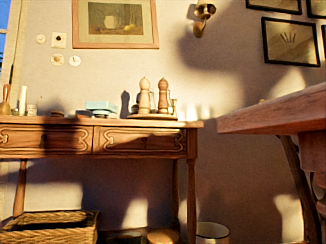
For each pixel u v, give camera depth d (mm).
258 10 1469
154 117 871
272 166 1297
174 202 1081
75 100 1149
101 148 783
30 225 928
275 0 1502
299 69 1451
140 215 1115
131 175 1139
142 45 1251
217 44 1365
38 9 1193
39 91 1123
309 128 341
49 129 756
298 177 626
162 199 1148
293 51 1458
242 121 388
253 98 1349
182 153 835
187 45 1325
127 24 1268
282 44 1451
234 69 1358
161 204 1143
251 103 1341
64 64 1170
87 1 1246
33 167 1060
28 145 740
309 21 1536
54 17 1202
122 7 1280
